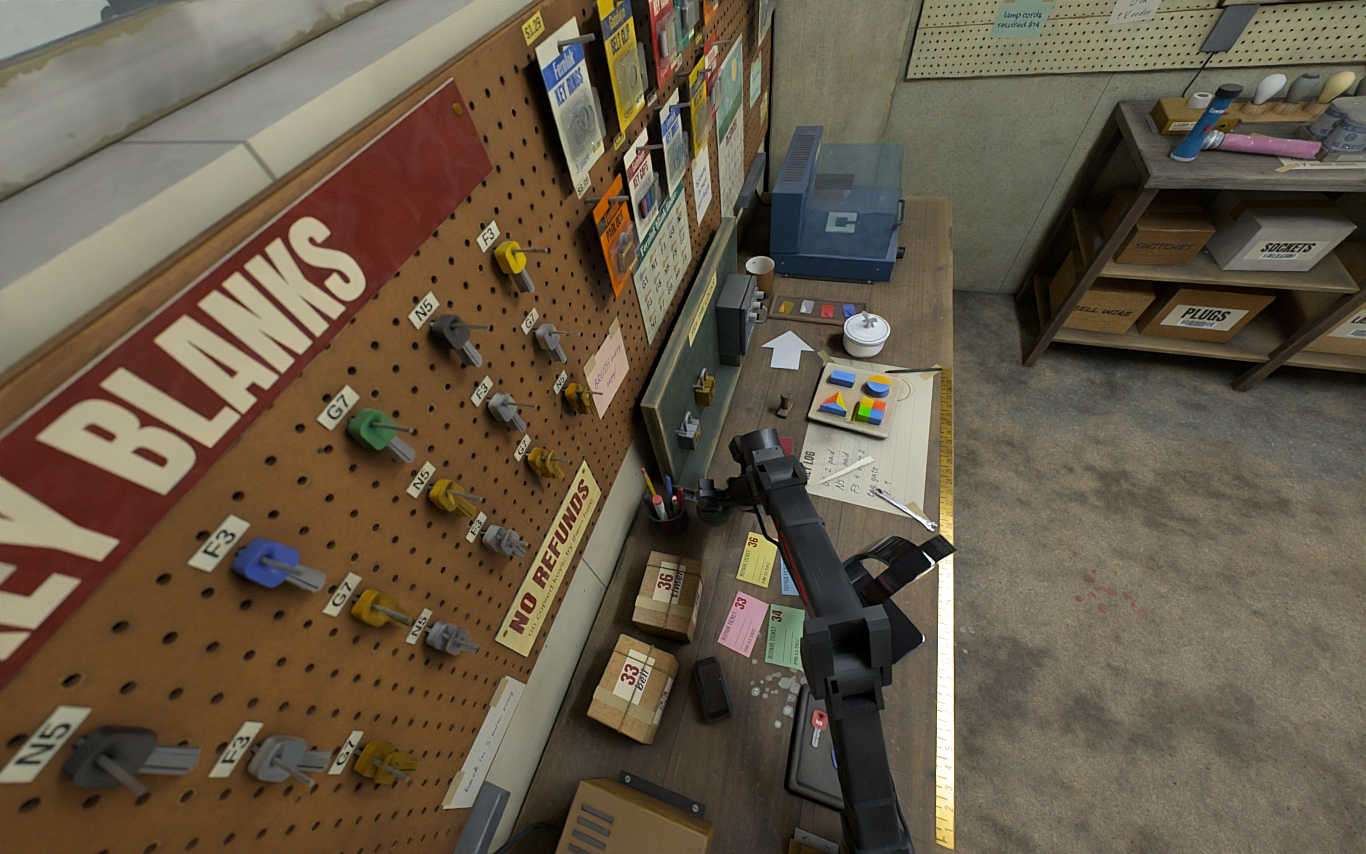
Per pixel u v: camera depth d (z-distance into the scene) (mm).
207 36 332
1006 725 1441
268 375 277
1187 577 1602
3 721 206
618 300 710
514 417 480
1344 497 1678
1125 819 1287
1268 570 1581
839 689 514
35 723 215
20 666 206
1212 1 1489
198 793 285
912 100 1944
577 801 618
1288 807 1257
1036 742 1408
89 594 222
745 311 1044
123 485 227
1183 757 1343
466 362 412
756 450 732
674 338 886
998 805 1339
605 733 788
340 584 351
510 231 457
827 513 956
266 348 274
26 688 211
